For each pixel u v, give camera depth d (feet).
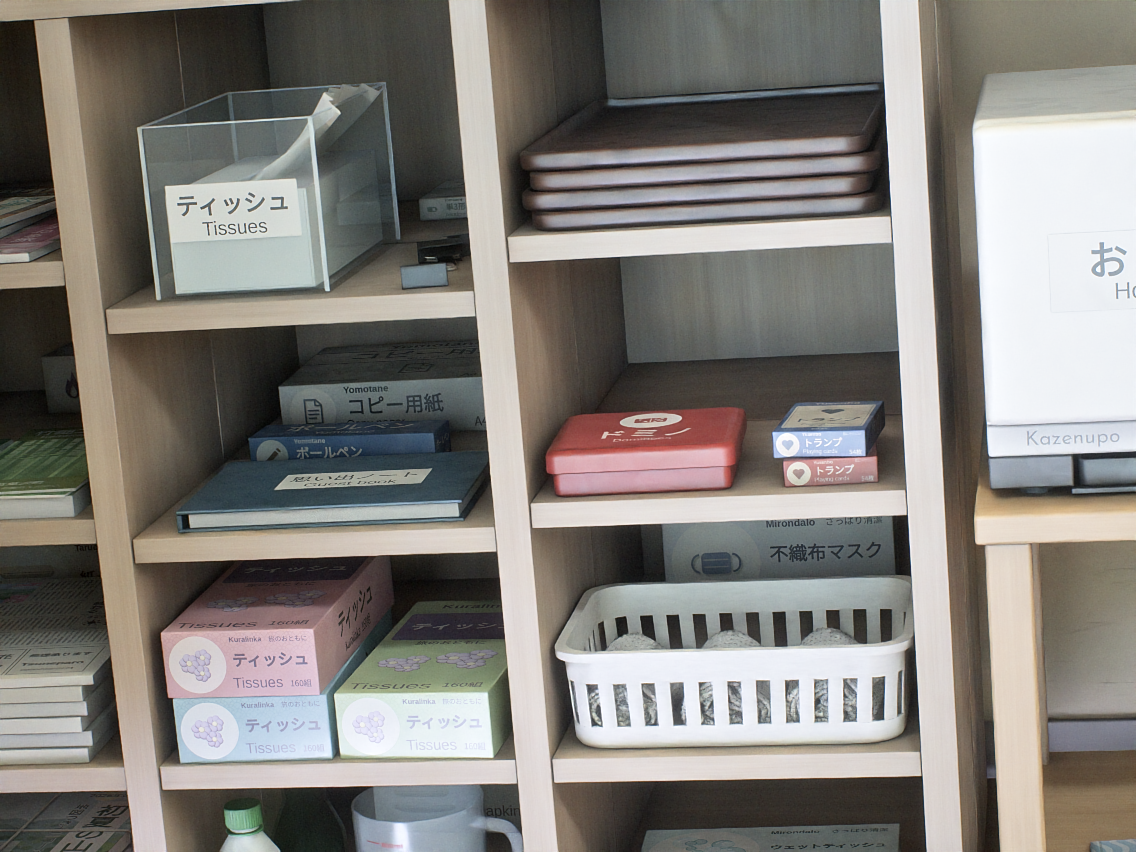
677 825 7.637
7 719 6.683
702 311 7.738
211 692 6.563
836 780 7.884
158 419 6.715
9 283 6.391
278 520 6.481
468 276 6.412
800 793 7.805
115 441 6.426
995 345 5.802
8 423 7.672
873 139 6.506
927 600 6.189
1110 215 5.702
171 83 6.919
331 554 6.411
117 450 6.430
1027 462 5.928
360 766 6.520
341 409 7.380
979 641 7.784
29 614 7.206
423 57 7.705
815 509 6.195
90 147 6.322
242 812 6.735
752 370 7.565
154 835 6.639
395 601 7.852
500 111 6.166
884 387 7.216
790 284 7.680
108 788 6.642
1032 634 5.915
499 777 6.468
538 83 6.632
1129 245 5.708
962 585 6.900
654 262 7.729
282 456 7.008
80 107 6.268
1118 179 5.682
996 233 5.749
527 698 6.401
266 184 6.298
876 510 6.172
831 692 6.331
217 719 6.573
